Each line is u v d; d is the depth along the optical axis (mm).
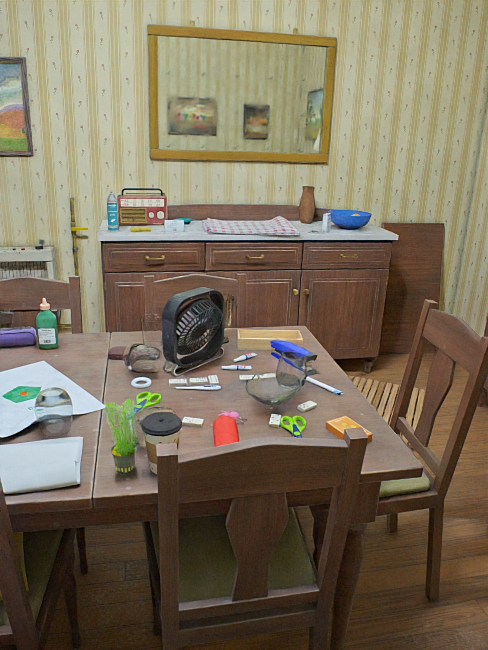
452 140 3458
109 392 1427
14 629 990
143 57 2952
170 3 2882
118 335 1818
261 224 3144
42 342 1672
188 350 1593
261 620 1140
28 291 1847
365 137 3345
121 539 1957
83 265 3292
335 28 3086
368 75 3215
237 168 3264
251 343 1728
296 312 3117
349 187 3439
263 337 1808
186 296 1498
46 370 1537
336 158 3357
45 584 1178
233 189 3304
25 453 1137
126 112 3035
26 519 1084
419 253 3626
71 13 2809
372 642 1581
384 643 1578
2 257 3042
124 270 2842
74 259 3224
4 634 1001
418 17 3148
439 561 1667
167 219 3074
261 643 1569
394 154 3418
